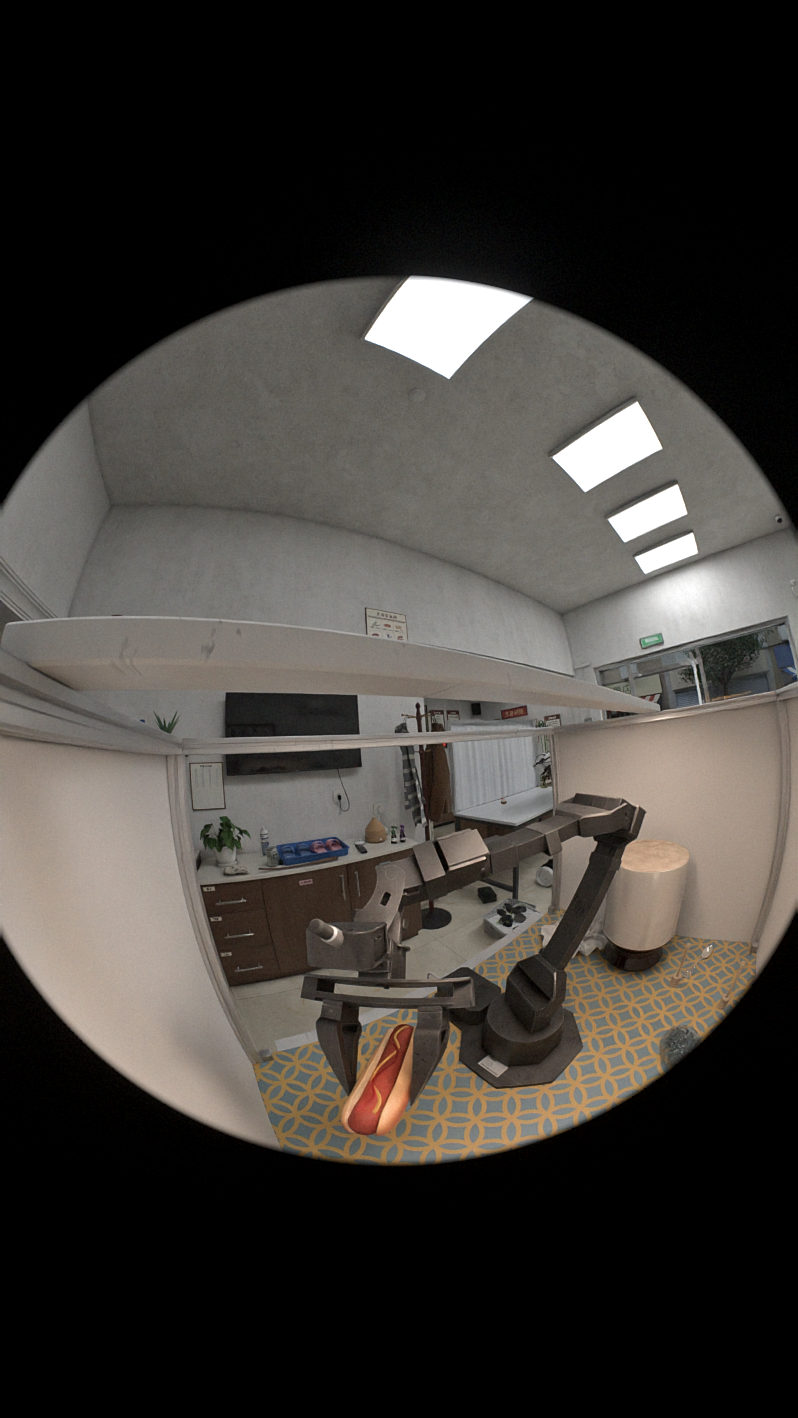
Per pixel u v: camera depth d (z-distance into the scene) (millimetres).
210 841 1340
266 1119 105
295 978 1286
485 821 2244
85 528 1041
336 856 1613
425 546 2710
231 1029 220
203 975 217
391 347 699
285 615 1996
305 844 1659
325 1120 129
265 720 1779
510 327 490
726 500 1067
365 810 2109
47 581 818
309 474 1665
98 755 112
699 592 2244
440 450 1524
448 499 2041
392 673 107
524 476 1701
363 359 790
